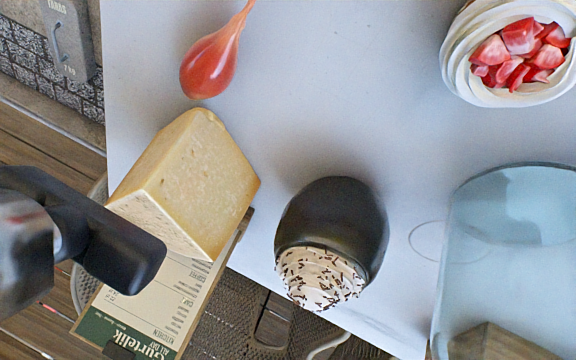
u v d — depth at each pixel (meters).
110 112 0.422
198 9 0.282
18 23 1.381
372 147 0.305
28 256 0.060
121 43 0.340
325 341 0.752
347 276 0.287
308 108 0.304
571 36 0.169
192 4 0.281
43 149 1.523
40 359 1.154
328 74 0.275
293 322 0.948
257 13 0.264
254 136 0.353
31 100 1.616
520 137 0.249
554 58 0.172
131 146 0.453
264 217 0.442
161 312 0.396
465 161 0.279
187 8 0.285
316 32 0.256
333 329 0.737
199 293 0.407
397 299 0.447
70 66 1.341
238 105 0.333
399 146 0.293
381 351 0.751
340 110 0.293
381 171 0.319
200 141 0.334
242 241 0.504
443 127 0.267
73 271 0.910
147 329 0.387
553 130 0.237
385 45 0.243
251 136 0.354
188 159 0.322
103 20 0.329
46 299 1.244
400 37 0.236
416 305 0.439
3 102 1.596
